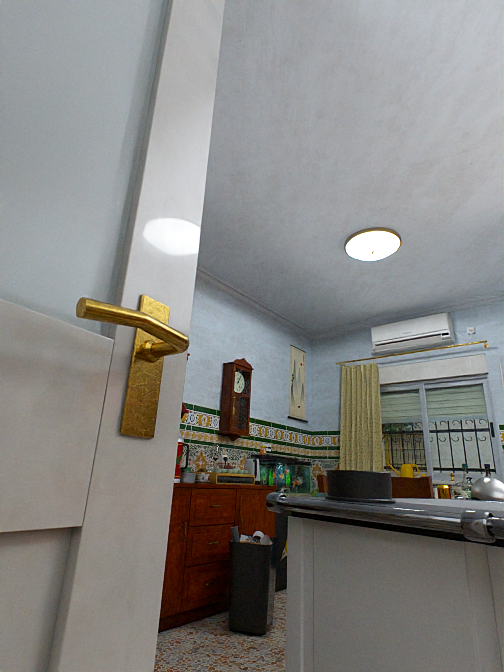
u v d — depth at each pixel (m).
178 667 1.931
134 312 0.338
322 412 4.784
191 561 2.544
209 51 0.627
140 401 0.403
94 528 0.346
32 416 0.317
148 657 0.372
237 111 2.084
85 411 0.356
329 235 3.095
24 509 0.301
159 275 0.459
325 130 2.170
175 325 0.469
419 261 3.390
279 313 4.560
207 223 3.024
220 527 2.790
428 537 0.635
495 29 1.653
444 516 0.554
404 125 2.116
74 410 0.347
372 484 0.765
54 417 0.331
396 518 0.603
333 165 2.408
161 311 0.446
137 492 0.389
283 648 2.209
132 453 0.391
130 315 0.333
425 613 0.610
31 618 0.307
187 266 0.503
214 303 3.819
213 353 3.685
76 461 0.342
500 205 2.674
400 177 2.475
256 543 2.672
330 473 0.816
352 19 1.643
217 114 2.107
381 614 0.661
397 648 0.629
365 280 3.754
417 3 1.578
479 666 0.545
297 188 2.613
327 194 2.654
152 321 0.351
